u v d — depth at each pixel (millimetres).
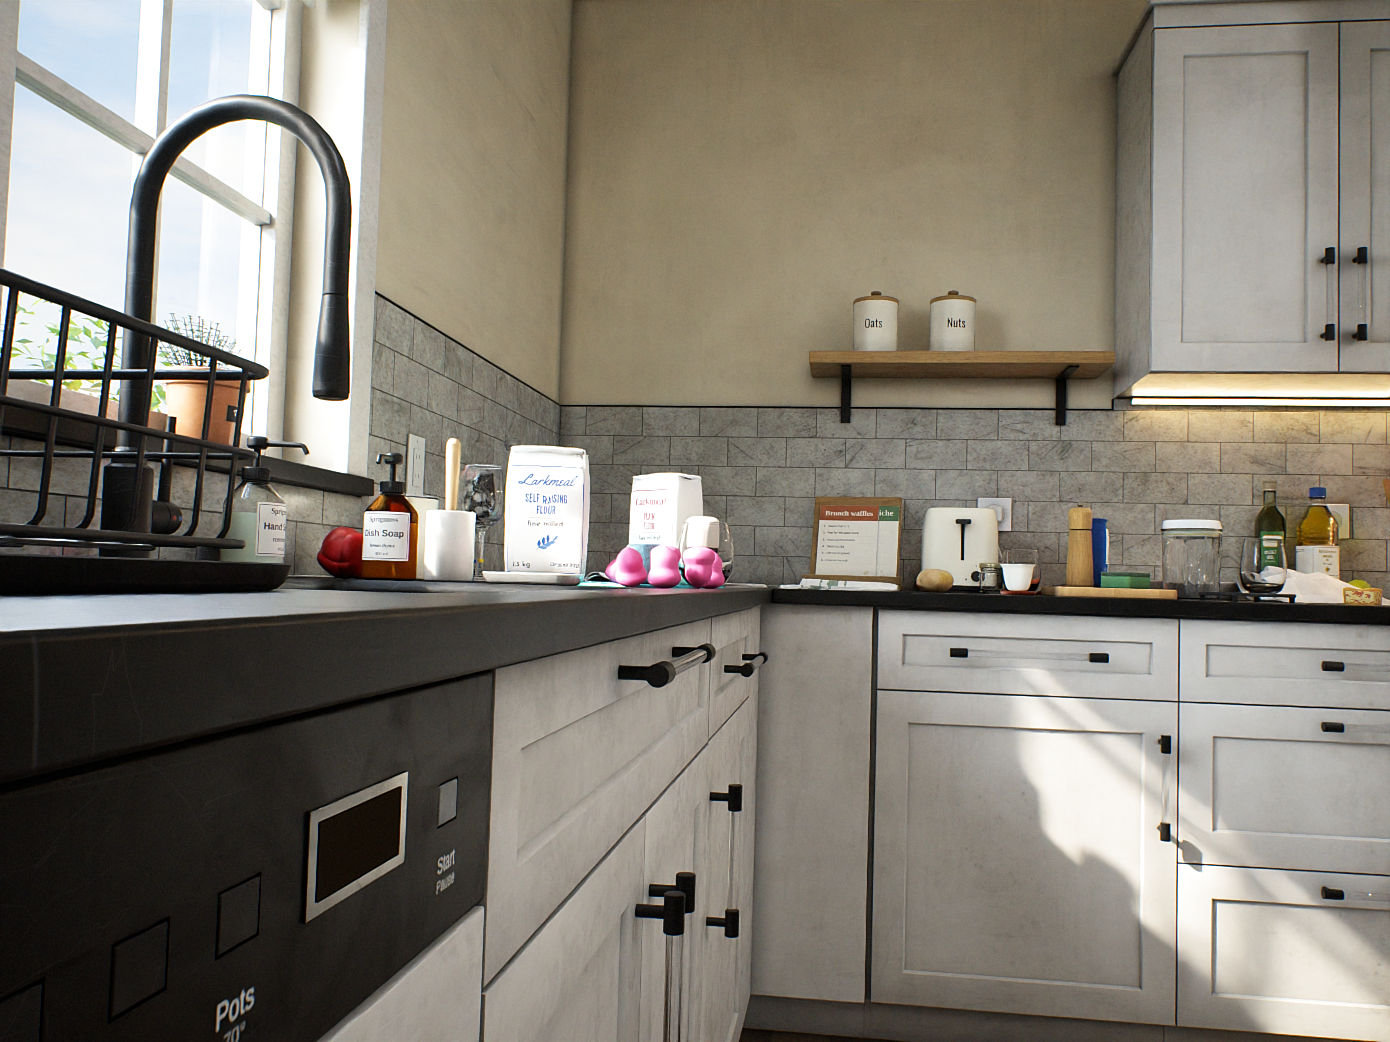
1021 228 2817
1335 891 2036
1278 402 2692
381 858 433
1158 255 2428
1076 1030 2199
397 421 1897
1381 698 2080
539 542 1581
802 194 2896
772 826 2219
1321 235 2385
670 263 2934
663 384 2919
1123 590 2144
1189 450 2727
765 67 2927
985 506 2776
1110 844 2137
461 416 2205
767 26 2932
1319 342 2374
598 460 2924
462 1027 534
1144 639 2142
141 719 249
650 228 2946
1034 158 2821
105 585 482
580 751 787
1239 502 2705
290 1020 367
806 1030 2268
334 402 1709
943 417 2811
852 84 2894
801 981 2195
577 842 755
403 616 394
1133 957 2121
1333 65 2400
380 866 433
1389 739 2074
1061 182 2809
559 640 606
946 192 2847
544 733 667
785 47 2922
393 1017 452
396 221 1893
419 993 479
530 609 550
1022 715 2165
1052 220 2807
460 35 2174
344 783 403
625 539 2903
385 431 1850
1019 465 2780
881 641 2208
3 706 208
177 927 304
